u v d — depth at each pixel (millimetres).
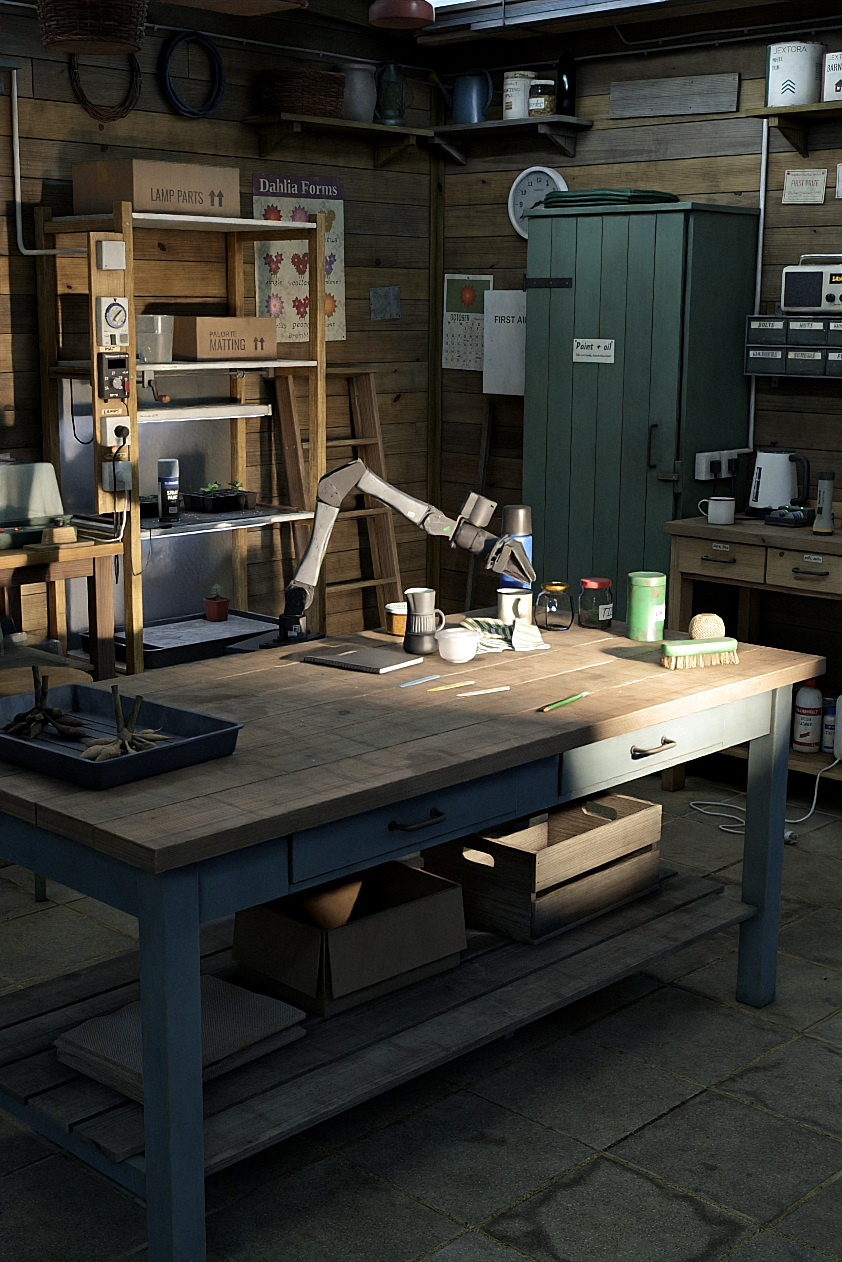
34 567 4503
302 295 5794
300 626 3777
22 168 4917
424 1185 2865
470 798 2774
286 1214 2768
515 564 3737
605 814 4980
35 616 5186
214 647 5181
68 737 2745
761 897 3552
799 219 5150
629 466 5262
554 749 2834
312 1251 2660
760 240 5239
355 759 2664
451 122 6114
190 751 2602
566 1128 3069
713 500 4987
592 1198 2828
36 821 2428
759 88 5186
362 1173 2903
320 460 5345
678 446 5577
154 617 5513
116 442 4705
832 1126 3085
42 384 5052
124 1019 2863
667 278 5058
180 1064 2373
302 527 5717
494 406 6162
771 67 4932
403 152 6057
